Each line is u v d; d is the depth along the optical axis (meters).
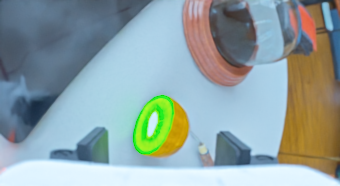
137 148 0.199
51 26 0.161
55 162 0.059
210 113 0.285
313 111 2.694
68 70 0.172
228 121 0.308
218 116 0.295
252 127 0.347
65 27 0.169
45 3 0.156
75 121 0.183
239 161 0.098
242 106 0.329
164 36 0.242
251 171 0.060
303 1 1.572
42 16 0.155
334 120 3.764
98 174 0.052
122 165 0.210
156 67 0.235
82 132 0.186
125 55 0.213
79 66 0.178
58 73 0.166
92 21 0.184
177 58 0.253
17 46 0.144
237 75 0.287
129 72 0.216
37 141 0.160
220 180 0.052
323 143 3.173
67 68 0.171
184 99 0.259
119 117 0.209
